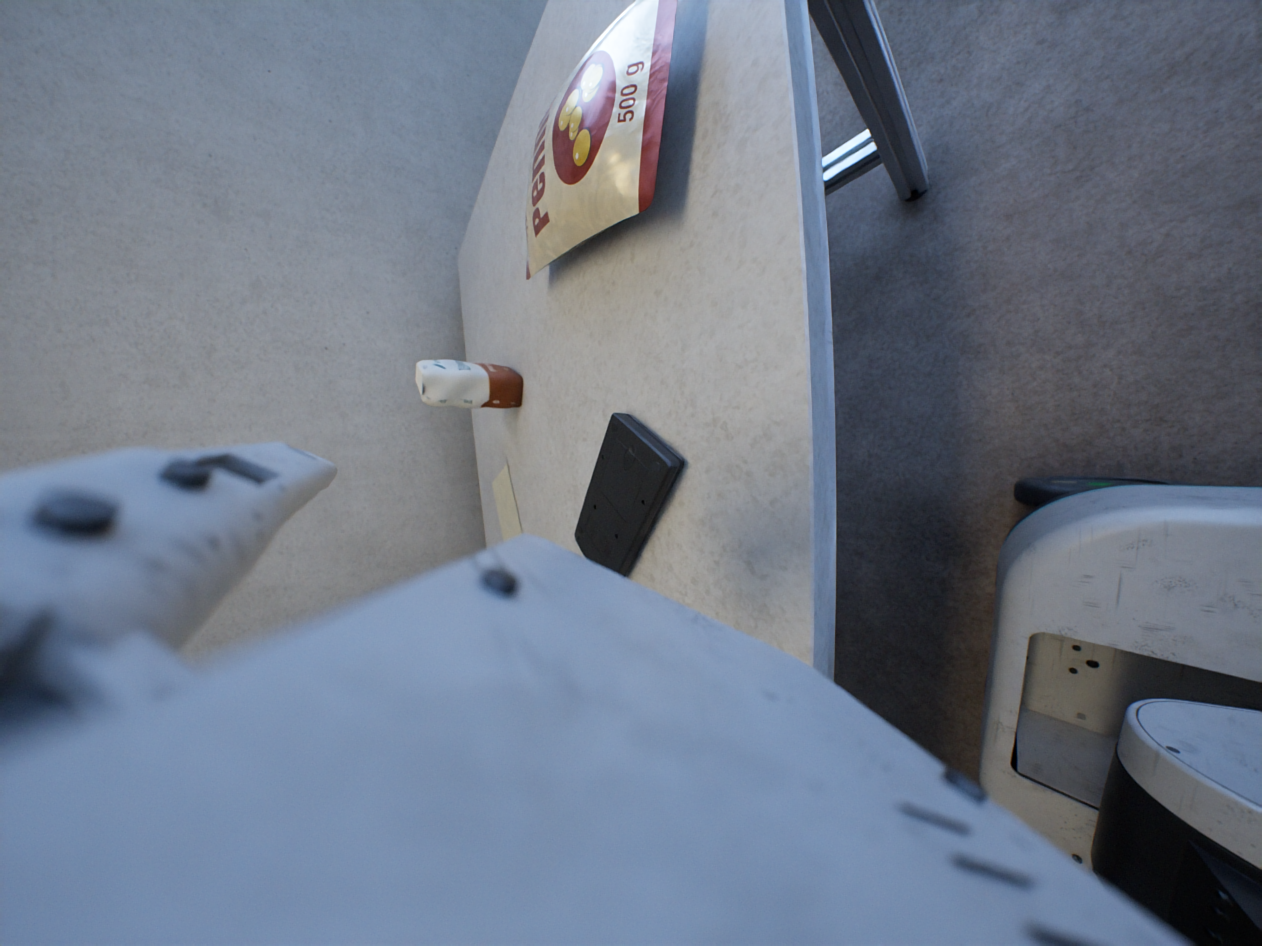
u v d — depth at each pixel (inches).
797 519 6.91
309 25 24.62
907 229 24.32
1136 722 7.99
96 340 19.23
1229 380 14.05
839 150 20.69
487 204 21.82
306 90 25.05
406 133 30.06
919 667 26.74
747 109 6.65
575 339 13.81
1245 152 12.90
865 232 26.61
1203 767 6.57
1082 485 16.42
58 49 17.02
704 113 7.50
